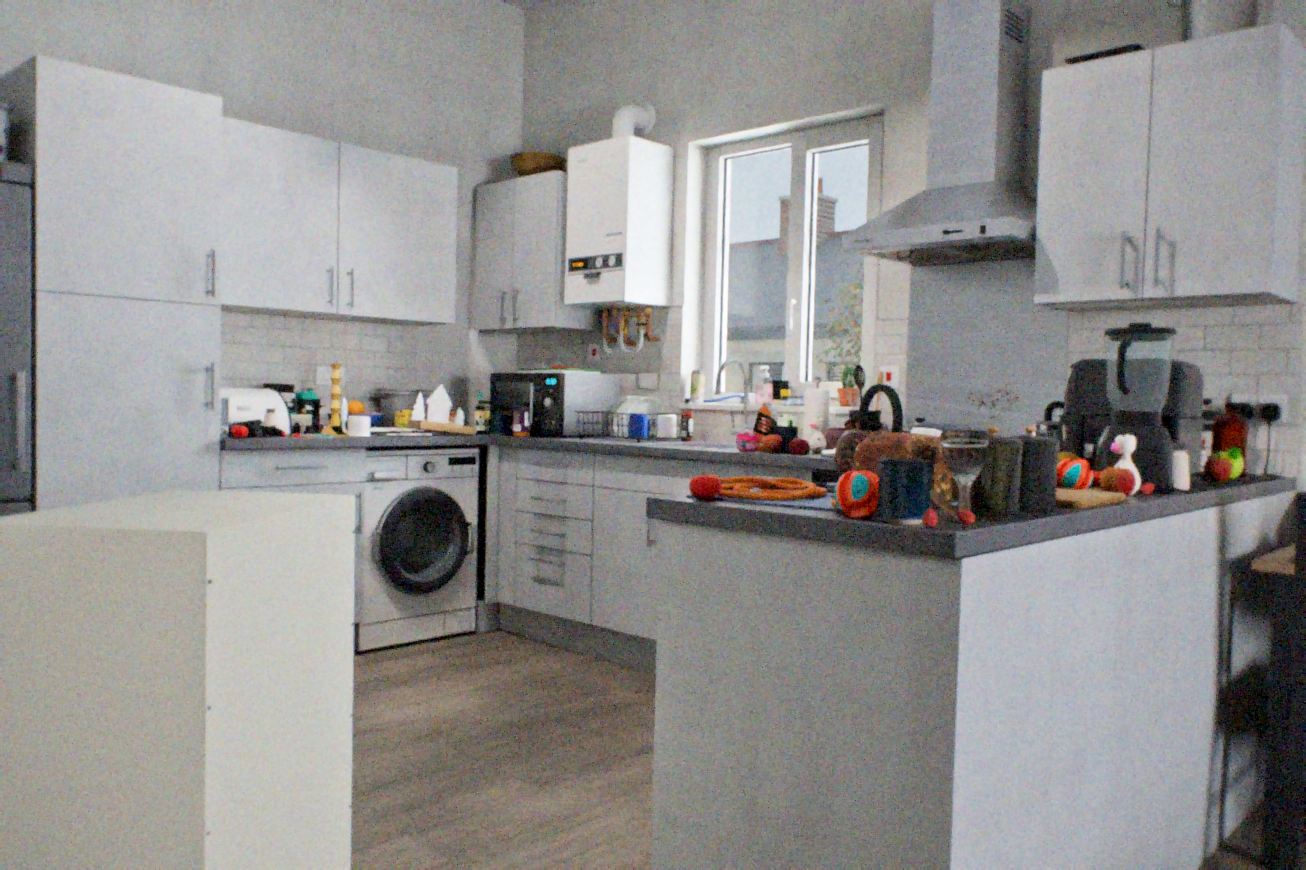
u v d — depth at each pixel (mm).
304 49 4519
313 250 4238
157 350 3566
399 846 2471
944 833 1517
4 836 1553
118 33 3966
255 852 1696
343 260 4339
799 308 4339
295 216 4174
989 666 1573
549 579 4432
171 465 3619
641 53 4814
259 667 1692
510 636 4657
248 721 1658
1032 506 1803
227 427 3861
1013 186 3495
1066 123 3129
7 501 3279
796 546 1693
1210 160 2857
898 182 3896
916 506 1560
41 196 3284
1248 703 2730
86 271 3390
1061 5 3464
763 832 1748
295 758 1844
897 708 1568
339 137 4660
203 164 3650
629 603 4098
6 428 3209
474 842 2503
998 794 1618
